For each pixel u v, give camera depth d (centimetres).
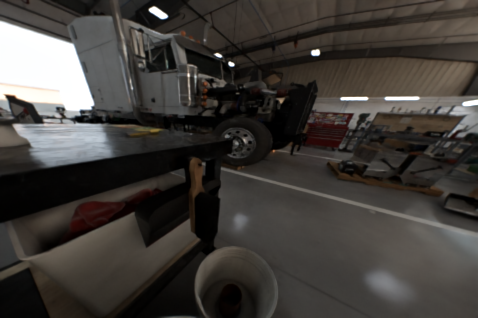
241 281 78.2
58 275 34.5
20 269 64.7
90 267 39.9
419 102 805.5
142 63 238.5
